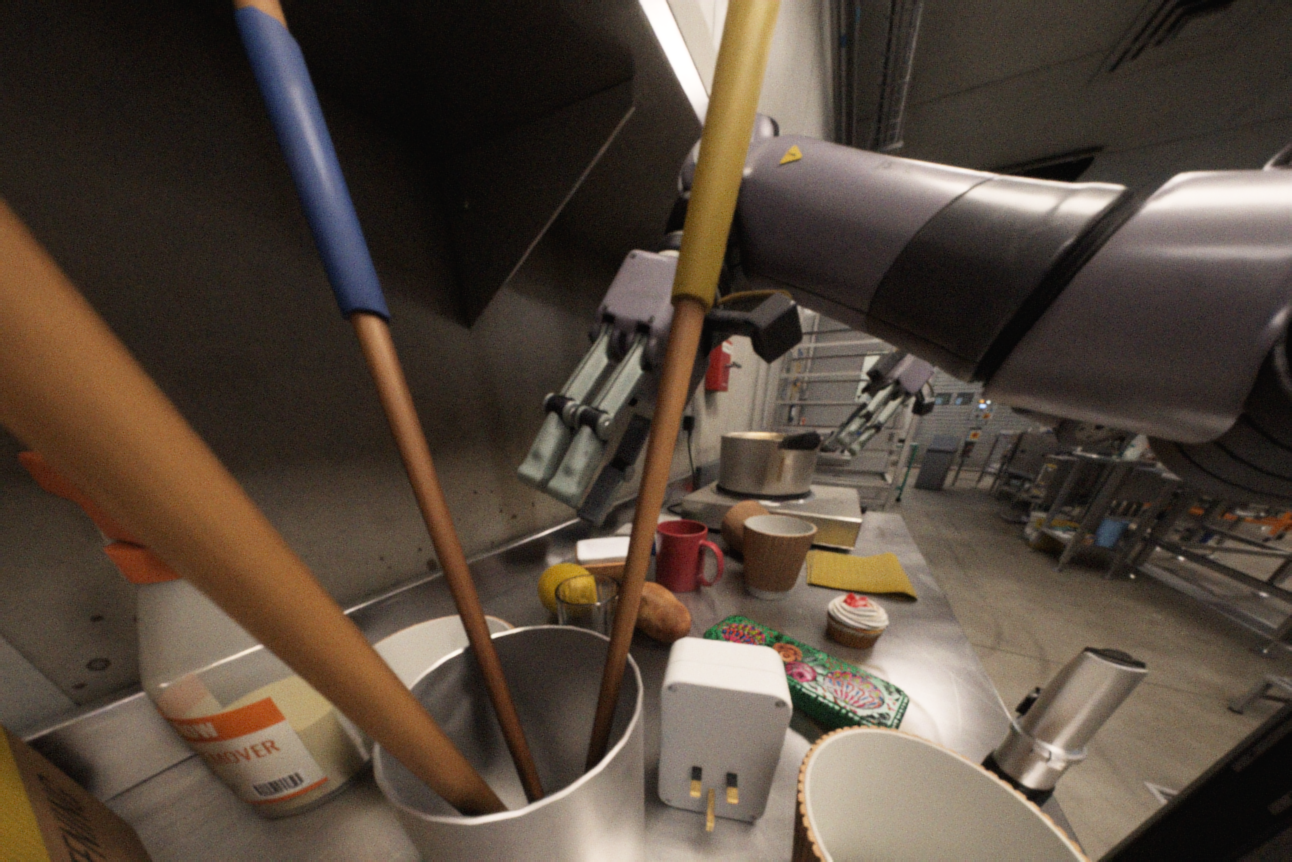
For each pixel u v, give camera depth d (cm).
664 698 19.8
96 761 23.8
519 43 24.1
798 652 36.6
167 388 24.5
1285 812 35.7
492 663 17.1
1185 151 260.3
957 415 739.9
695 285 11.4
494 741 20.5
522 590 54.0
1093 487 325.1
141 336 23.2
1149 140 250.3
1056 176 275.3
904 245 16.4
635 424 27.2
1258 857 36.7
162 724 26.1
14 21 18.1
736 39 9.6
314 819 23.7
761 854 22.1
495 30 23.2
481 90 27.6
